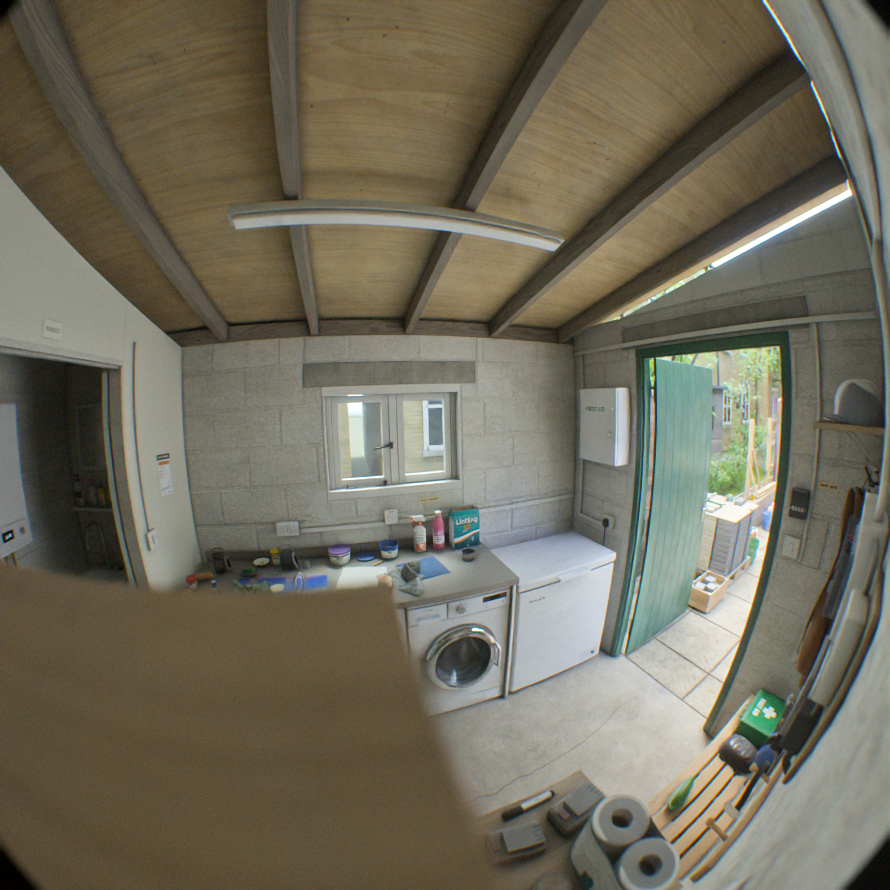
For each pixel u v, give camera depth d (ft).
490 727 5.052
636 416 6.132
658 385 5.890
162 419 4.540
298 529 6.164
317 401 6.246
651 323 5.480
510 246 4.433
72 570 3.899
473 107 2.159
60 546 3.657
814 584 2.274
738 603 6.775
